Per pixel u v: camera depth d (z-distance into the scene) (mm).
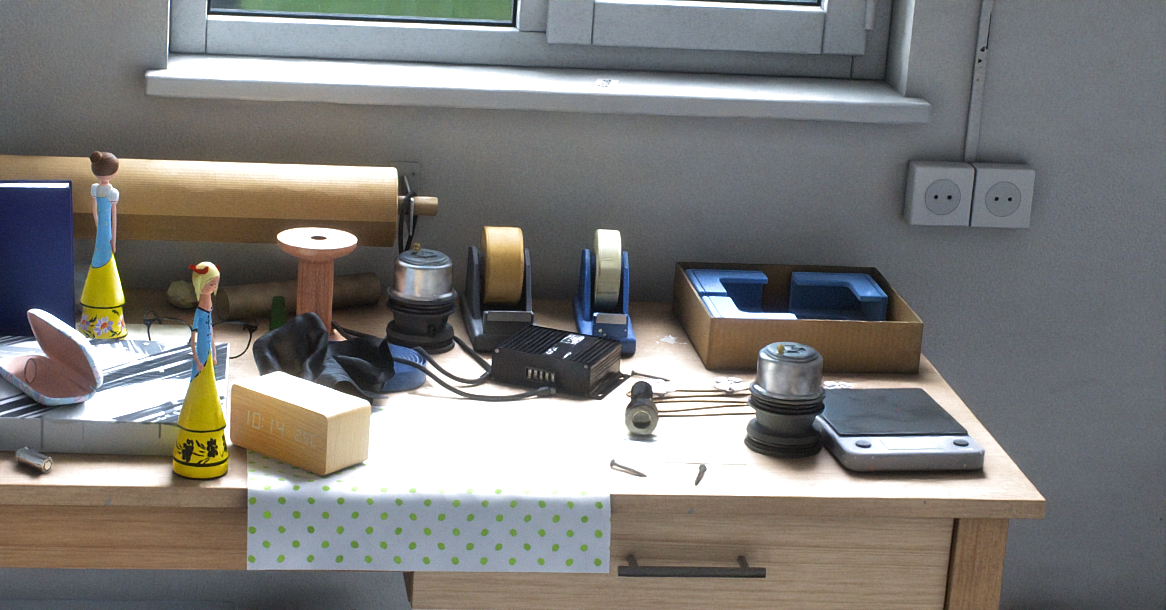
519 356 3279
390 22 3663
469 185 3610
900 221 3706
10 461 2921
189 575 3725
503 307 3518
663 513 2964
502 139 3597
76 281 3430
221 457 2909
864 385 3383
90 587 3711
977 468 3088
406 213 3485
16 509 2906
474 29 3657
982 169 3657
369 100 3517
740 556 3034
